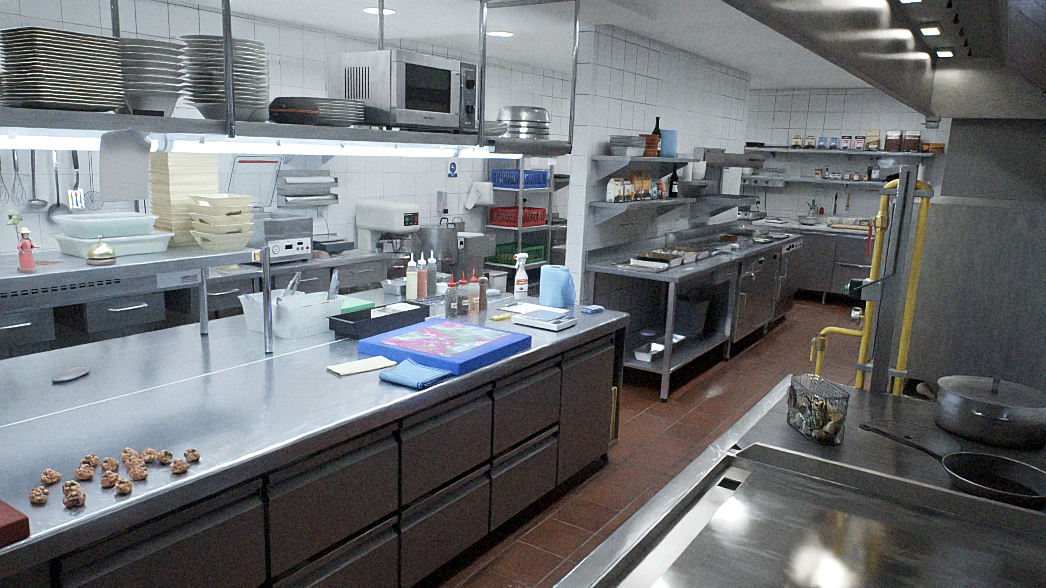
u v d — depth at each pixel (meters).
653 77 5.686
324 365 2.766
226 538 1.938
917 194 2.368
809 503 1.684
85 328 3.731
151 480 1.793
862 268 8.277
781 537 1.528
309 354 2.901
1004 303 3.093
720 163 6.478
